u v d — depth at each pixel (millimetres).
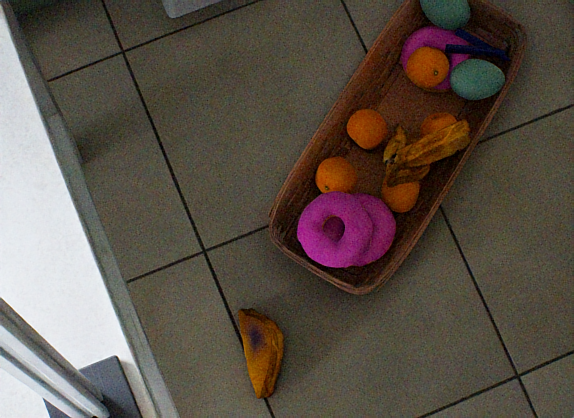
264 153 1793
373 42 1837
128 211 1772
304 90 1818
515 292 1732
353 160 1781
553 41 1834
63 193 906
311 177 1755
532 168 1781
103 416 839
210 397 1699
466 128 1678
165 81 1825
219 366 1710
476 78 1722
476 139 1736
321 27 1845
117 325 879
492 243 1752
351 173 1723
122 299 1509
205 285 1742
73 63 1836
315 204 1687
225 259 1751
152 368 1485
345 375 1704
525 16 1846
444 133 1662
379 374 1704
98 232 1532
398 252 1712
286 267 1747
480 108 1783
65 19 1856
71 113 1814
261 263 1749
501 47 1830
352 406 1693
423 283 1738
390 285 1738
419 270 1743
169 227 1765
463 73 1728
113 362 860
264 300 1735
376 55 1780
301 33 1843
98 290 886
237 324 1726
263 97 1816
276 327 1680
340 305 1731
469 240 1753
